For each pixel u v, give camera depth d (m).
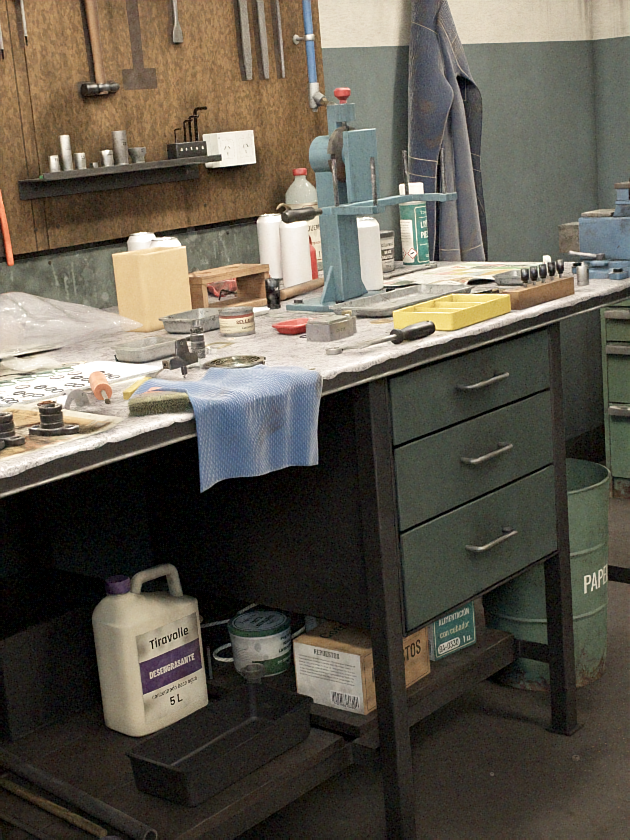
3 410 2.003
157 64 3.121
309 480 2.436
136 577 2.538
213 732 2.473
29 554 2.969
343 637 2.599
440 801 2.607
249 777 2.335
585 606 3.016
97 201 3.021
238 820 2.267
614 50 4.580
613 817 2.498
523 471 2.617
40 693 2.588
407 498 2.342
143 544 3.257
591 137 4.669
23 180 2.845
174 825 2.195
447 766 2.743
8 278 2.881
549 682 3.045
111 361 2.360
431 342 2.308
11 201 2.849
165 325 2.618
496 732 2.872
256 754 2.350
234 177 3.337
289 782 2.358
